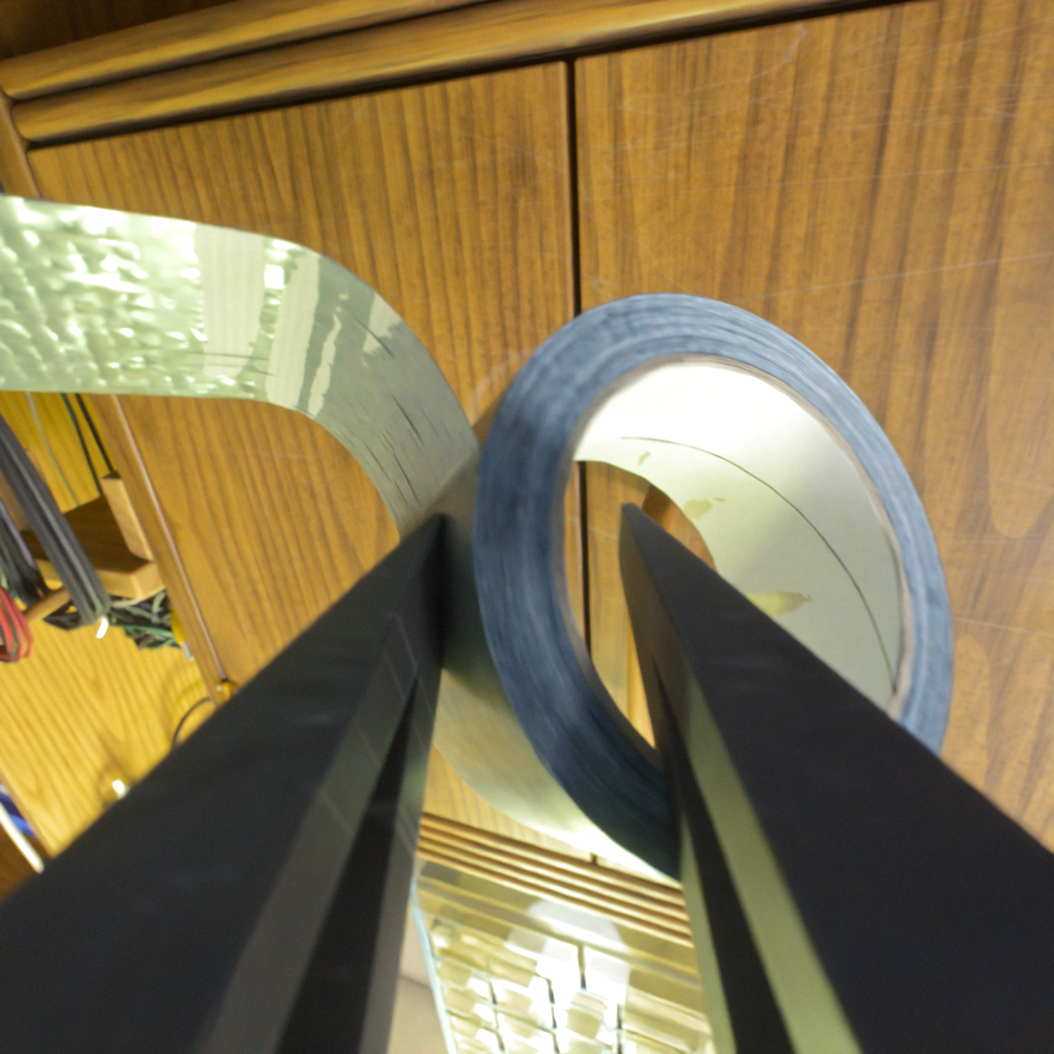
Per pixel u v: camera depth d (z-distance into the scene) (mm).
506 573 66
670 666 59
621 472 240
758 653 53
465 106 200
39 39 275
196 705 704
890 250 178
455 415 70
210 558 358
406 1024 1172
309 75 213
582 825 66
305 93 221
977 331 179
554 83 188
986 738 236
